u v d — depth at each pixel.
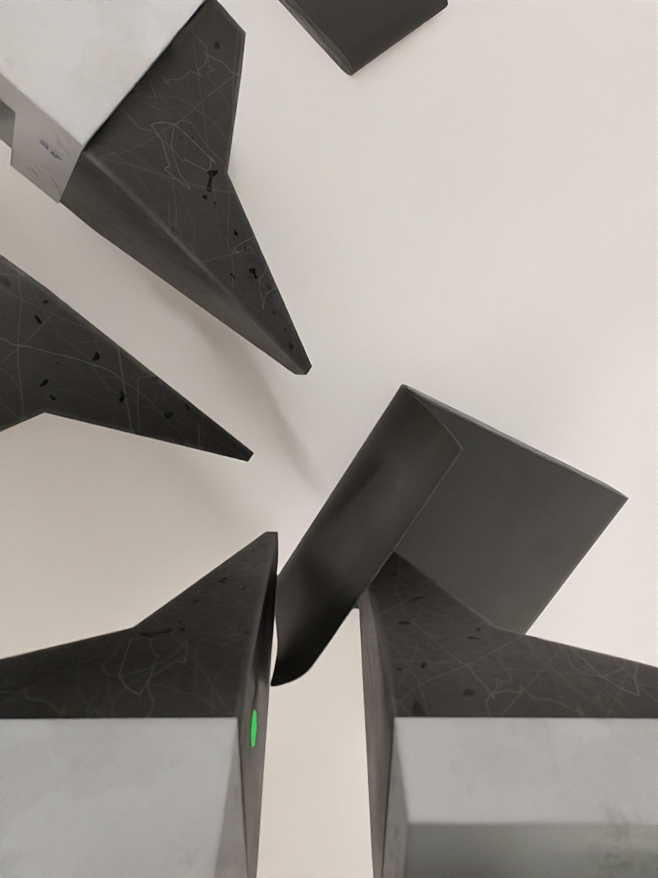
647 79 0.259
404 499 0.102
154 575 0.216
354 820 0.204
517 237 0.244
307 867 0.201
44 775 0.060
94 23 0.100
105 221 0.128
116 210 0.118
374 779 0.086
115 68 0.102
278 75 0.254
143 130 0.108
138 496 0.221
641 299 0.241
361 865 0.202
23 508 0.219
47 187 0.130
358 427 0.228
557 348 0.236
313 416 0.228
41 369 0.105
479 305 0.238
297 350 0.139
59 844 0.054
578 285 0.241
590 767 0.061
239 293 0.126
